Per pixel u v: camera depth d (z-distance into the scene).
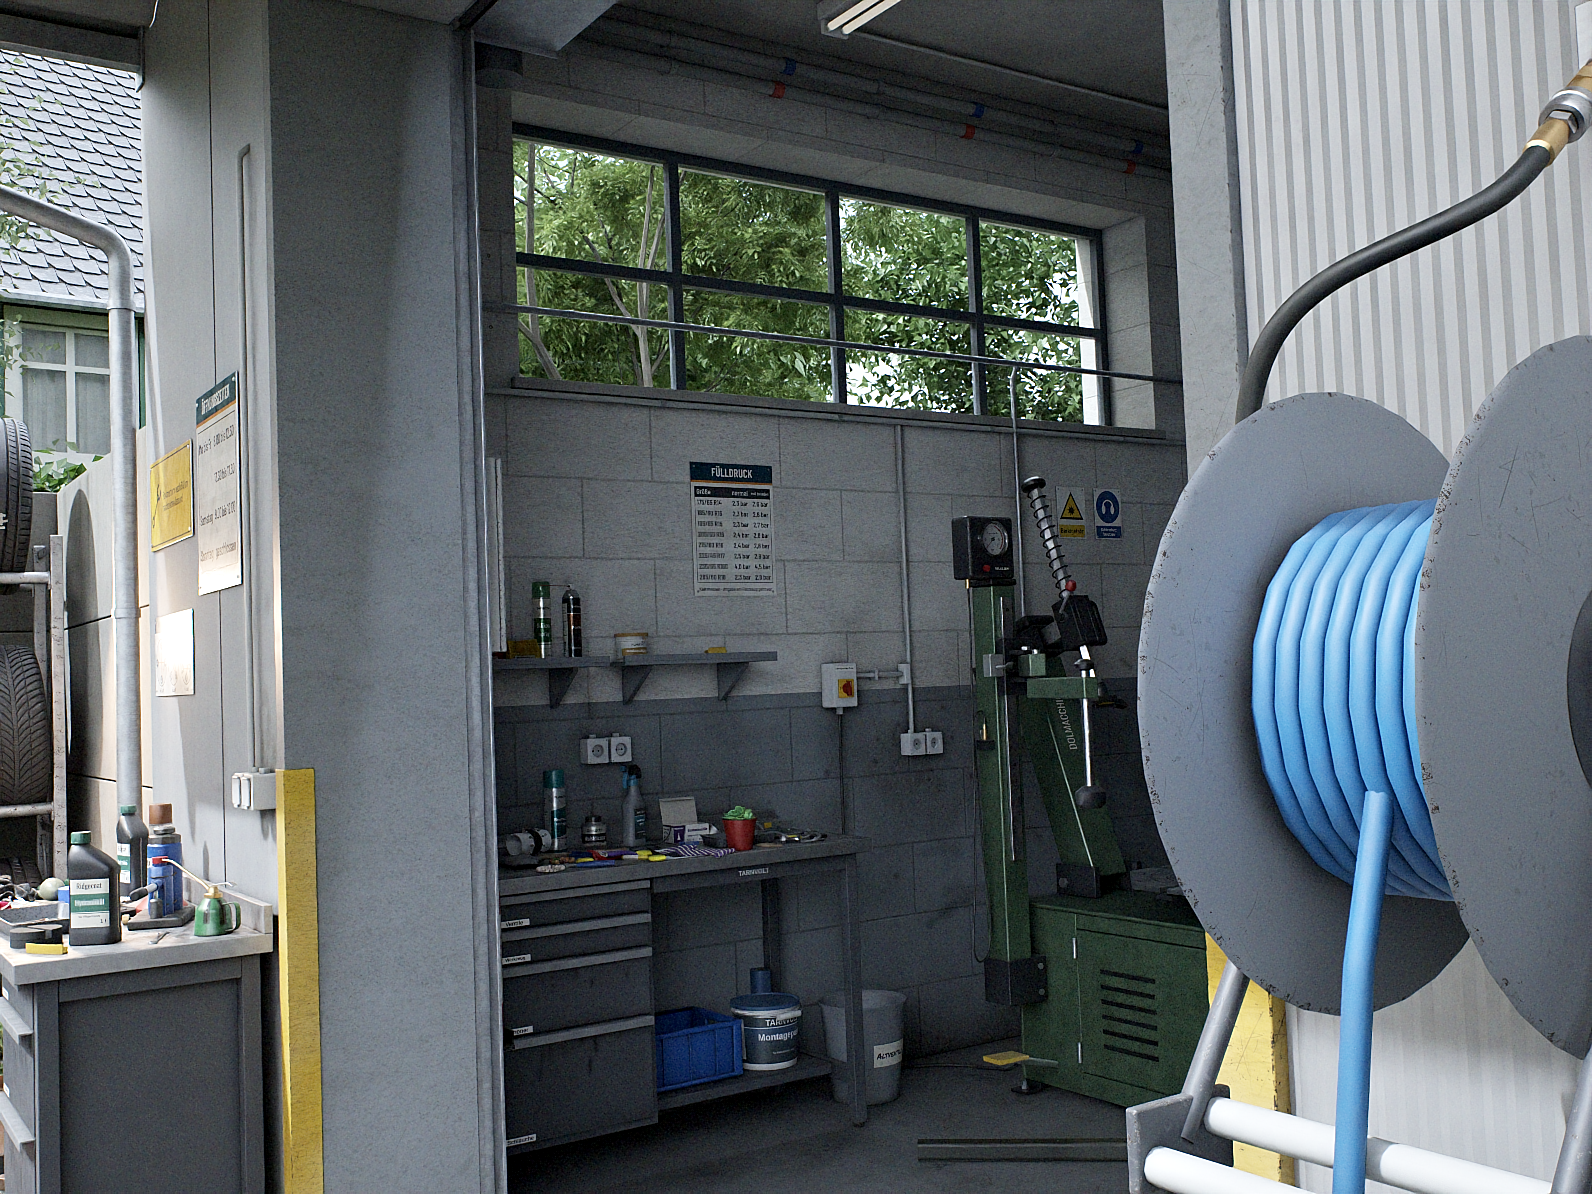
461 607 3.467
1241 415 0.883
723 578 5.037
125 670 4.384
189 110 3.973
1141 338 6.309
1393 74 1.044
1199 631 0.763
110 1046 3.142
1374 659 0.714
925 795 5.457
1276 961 0.780
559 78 4.821
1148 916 4.548
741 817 4.418
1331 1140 0.710
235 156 3.589
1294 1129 0.728
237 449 3.558
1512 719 0.649
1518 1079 0.972
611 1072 4.125
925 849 5.441
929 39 5.313
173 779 4.159
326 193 3.354
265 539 3.385
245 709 3.534
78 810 5.579
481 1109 3.423
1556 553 0.676
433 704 3.416
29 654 5.345
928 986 5.409
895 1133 4.496
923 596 5.511
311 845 3.242
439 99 3.517
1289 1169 1.111
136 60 4.434
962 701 5.581
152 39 4.347
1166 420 6.289
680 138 5.201
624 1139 4.542
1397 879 0.756
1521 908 0.643
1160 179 6.279
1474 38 0.994
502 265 4.670
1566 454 0.686
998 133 5.752
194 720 3.955
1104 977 4.634
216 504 3.723
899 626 5.440
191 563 3.976
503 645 3.597
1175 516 0.760
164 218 4.226
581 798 4.703
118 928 3.225
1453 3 1.007
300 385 3.295
